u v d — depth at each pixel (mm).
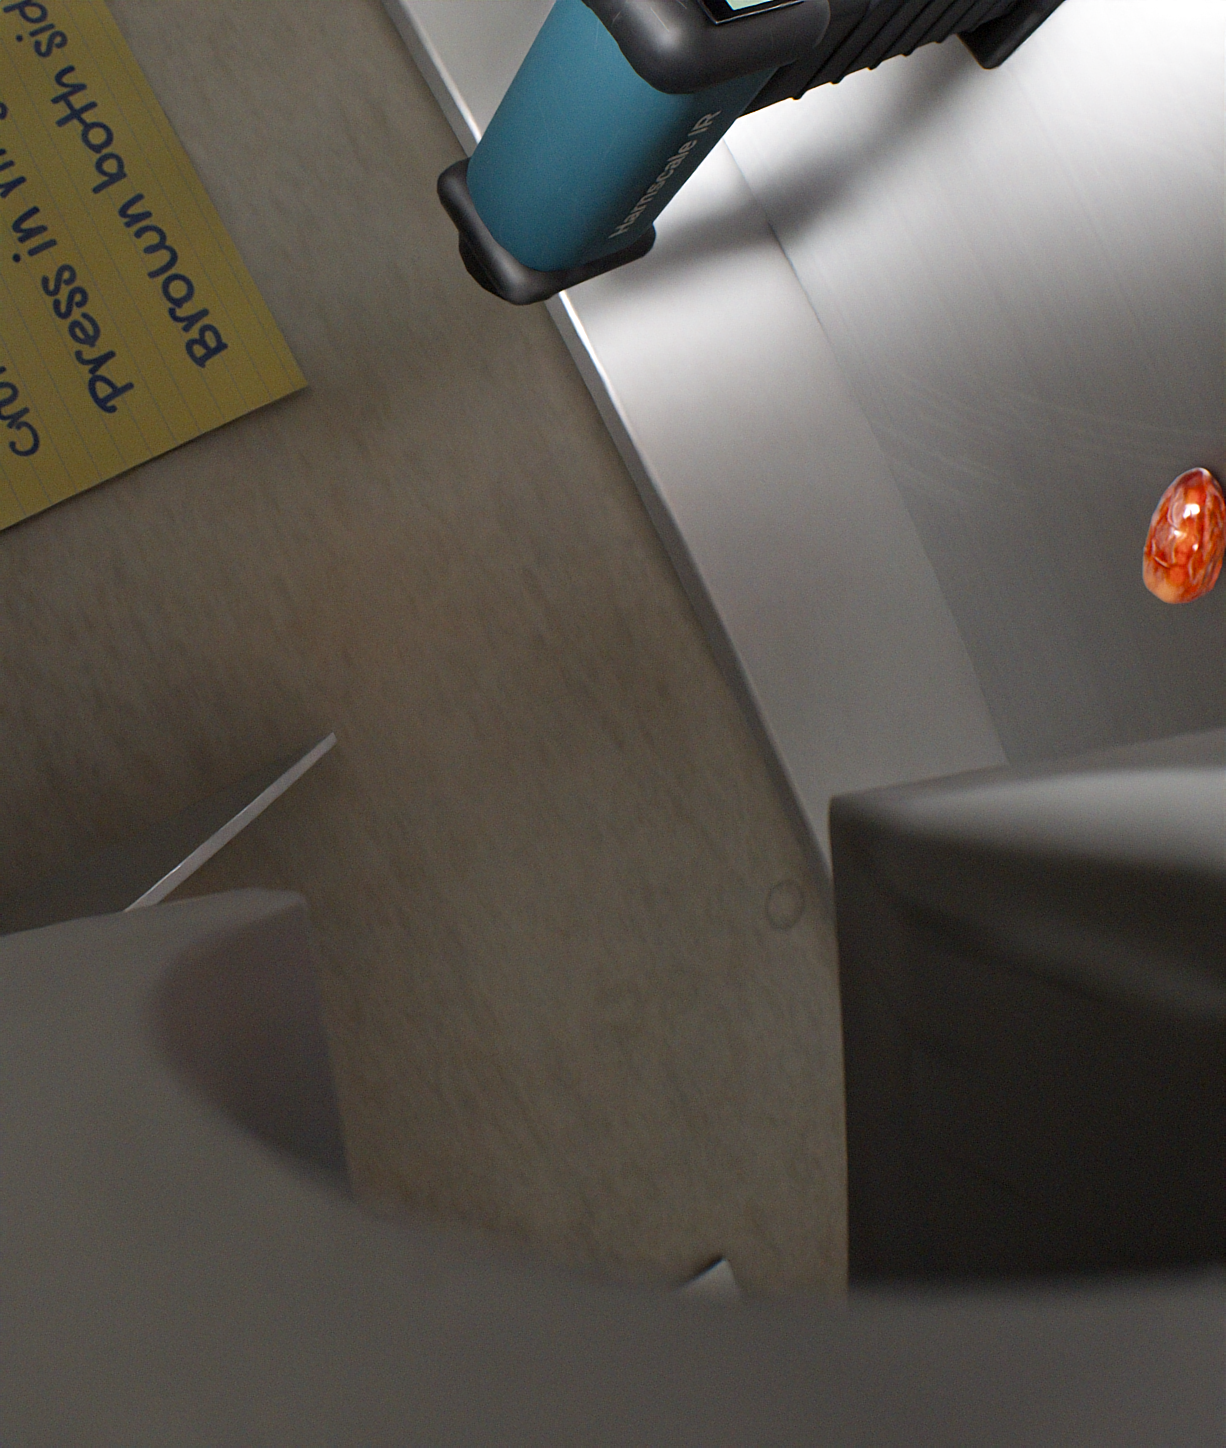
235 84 412
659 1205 383
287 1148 54
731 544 416
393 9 426
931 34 288
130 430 376
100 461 372
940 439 411
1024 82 318
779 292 442
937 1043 59
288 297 403
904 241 389
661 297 426
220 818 315
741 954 408
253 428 392
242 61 414
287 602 385
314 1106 60
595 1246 374
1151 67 277
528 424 419
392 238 418
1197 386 305
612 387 414
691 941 403
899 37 277
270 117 413
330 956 368
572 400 426
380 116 425
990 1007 54
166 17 410
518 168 288
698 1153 390
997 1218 53
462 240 338
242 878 366
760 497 423
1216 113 264
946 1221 58
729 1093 397
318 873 372
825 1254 397
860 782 415
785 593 419
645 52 230
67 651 363
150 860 300
